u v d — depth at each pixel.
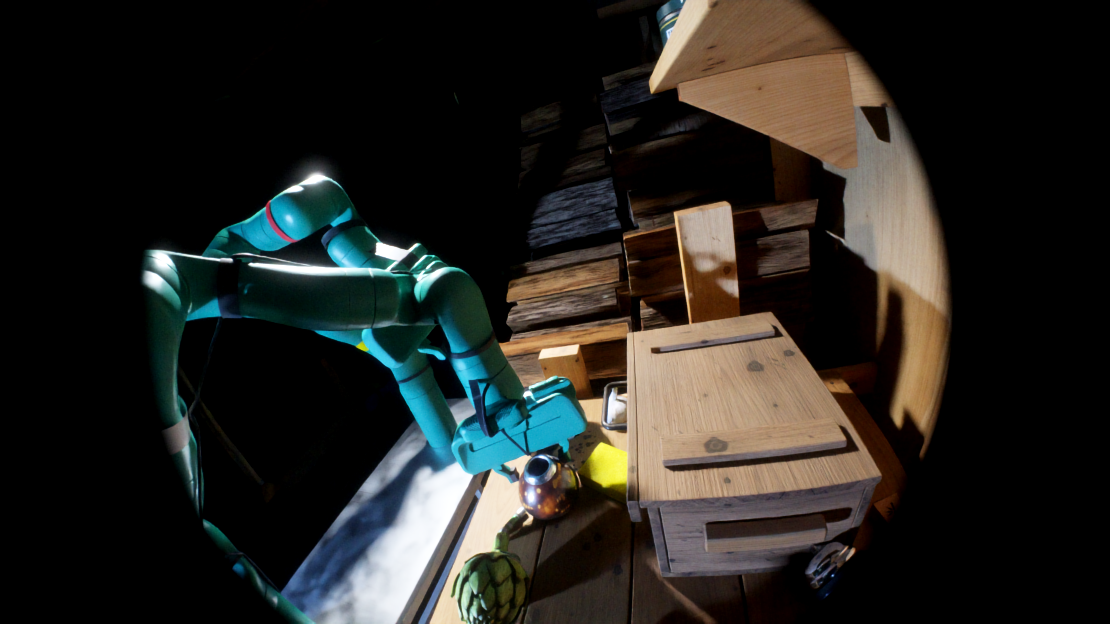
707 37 0.199
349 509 0.812
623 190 0.867
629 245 0.678
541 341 0.859
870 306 0.604
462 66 3.008
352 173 4.057
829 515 0.304
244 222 0.575
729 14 0.154
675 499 0.326
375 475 0.906
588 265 1.007
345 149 4.883
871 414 0.637
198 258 0.299
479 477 0.846
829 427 0.325
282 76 2.082
